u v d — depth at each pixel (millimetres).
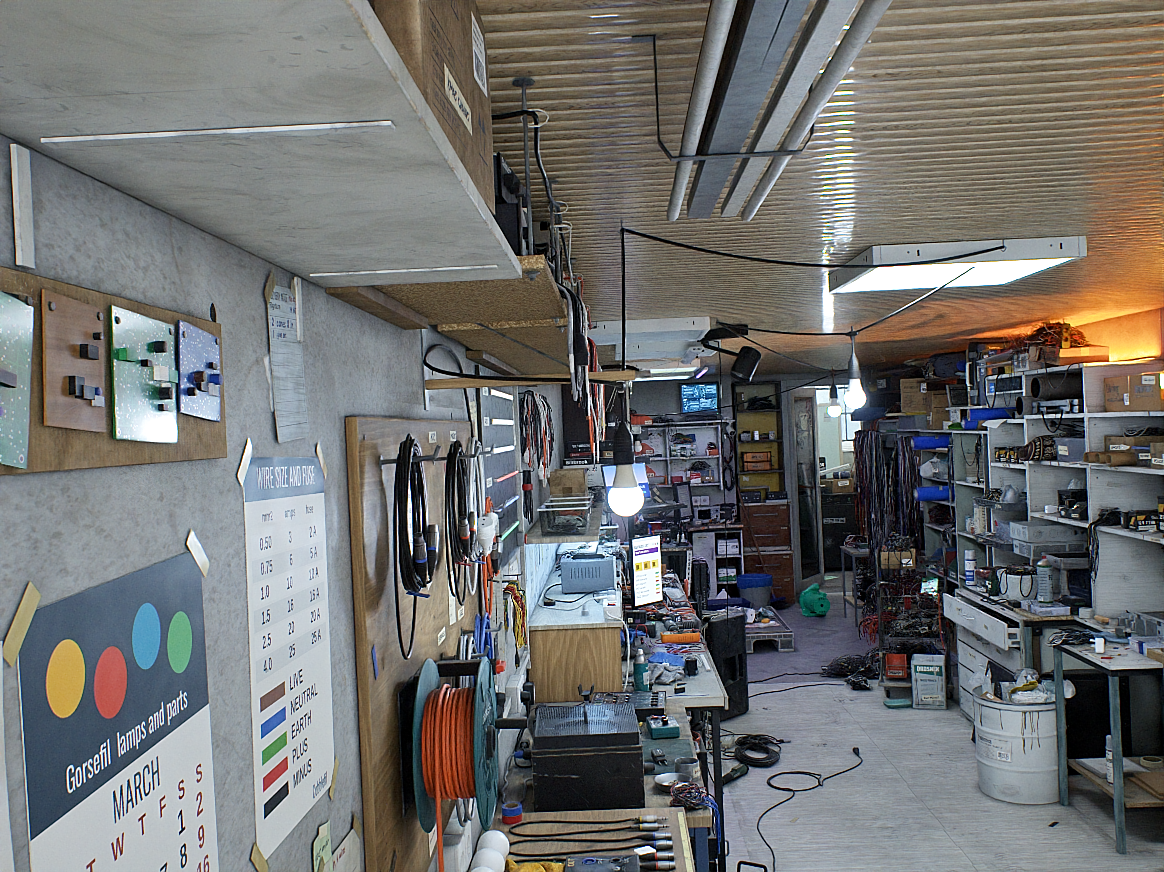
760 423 11151
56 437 721
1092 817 4830
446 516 2045
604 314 4534
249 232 1037
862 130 1805
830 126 1780
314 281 1373
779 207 2438
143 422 844
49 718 713
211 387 982
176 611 922
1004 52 1451
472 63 1004
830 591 11418
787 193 2285
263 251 1142
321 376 1416
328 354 1456
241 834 1056
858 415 10063
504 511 3464
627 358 6649
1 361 652
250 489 1120
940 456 8456
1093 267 3732
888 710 6716
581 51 1366
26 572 696
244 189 861
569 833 2639
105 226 826
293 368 1284
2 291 660
